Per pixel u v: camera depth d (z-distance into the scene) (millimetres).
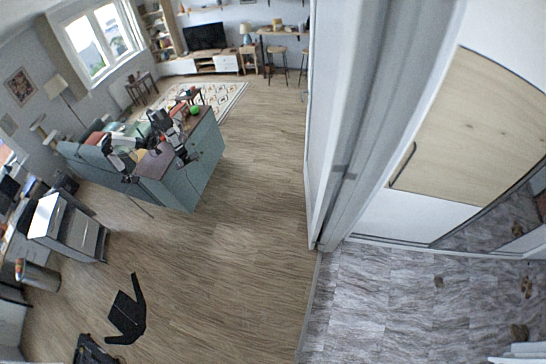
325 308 1467
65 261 1614
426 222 1298
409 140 714
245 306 1500
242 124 2754
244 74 3640
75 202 1451
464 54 408
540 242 1052
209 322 1414
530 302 1040
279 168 2287
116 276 1591
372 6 292
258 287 1591
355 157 711
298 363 1218
